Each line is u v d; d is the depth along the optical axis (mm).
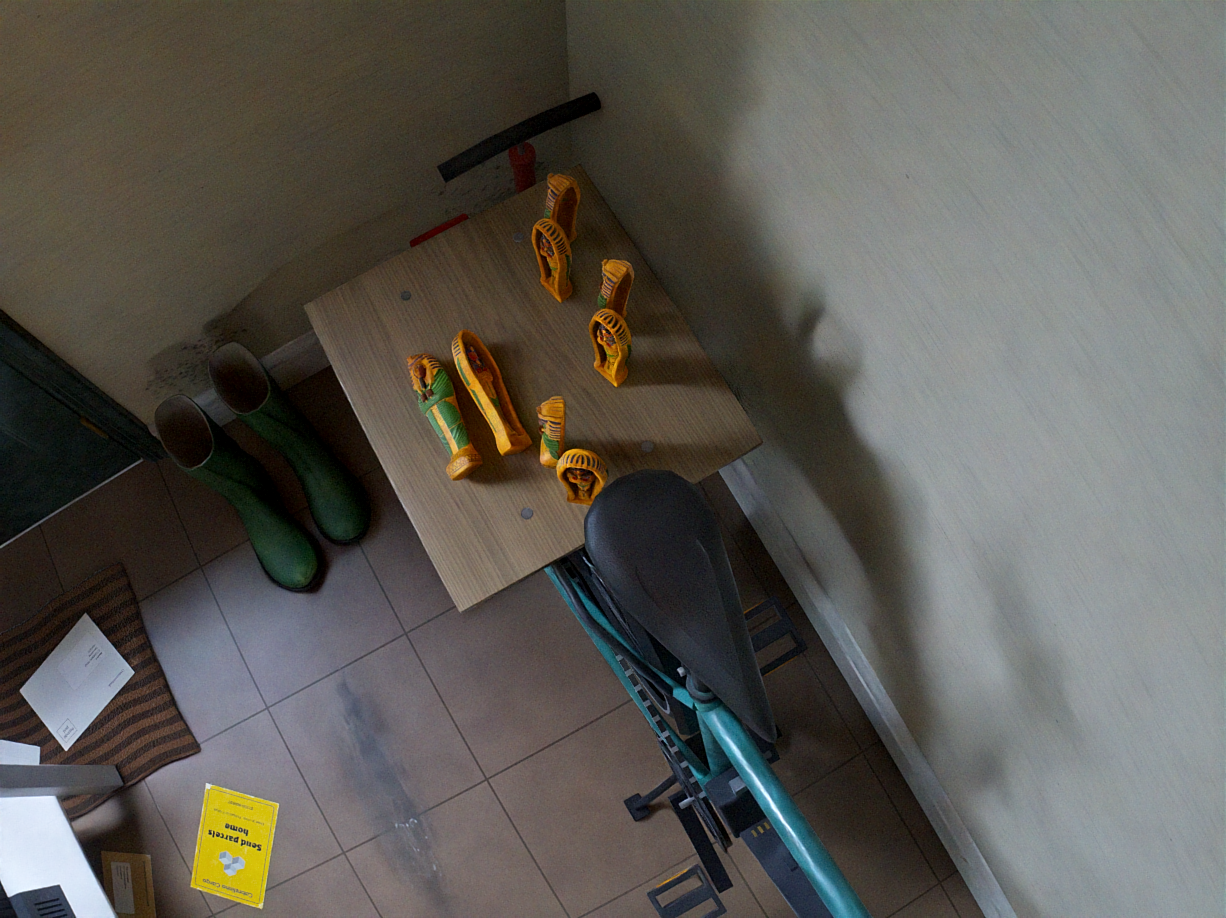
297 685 1800
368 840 1722
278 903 1681
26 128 1020
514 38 1410
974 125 707
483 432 1153
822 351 1217
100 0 930
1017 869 1444
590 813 1744
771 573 1869
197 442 1719
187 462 1648
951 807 1618
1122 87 540
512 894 1699
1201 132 496
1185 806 856
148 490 1900
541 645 1829
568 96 1623
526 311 1197
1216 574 676
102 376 1571
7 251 1176
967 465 1004
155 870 1688
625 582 882
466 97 1480
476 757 1770
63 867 1468
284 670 1807
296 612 1838
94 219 1236
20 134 1021
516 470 1140
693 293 1573
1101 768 1010
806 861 1008
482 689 1805
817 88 895
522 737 1781
